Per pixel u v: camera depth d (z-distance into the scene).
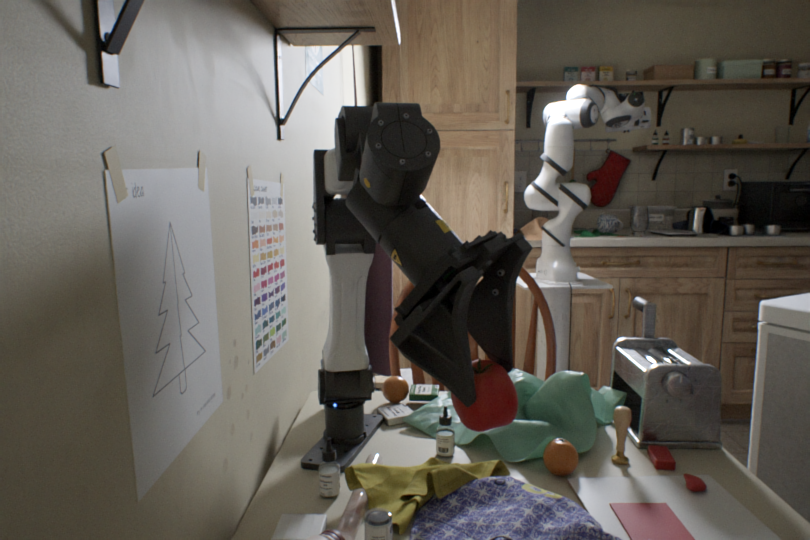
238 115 0.784
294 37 1.032
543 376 2.421
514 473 0.850
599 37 3.164
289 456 0.910
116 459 0.470
